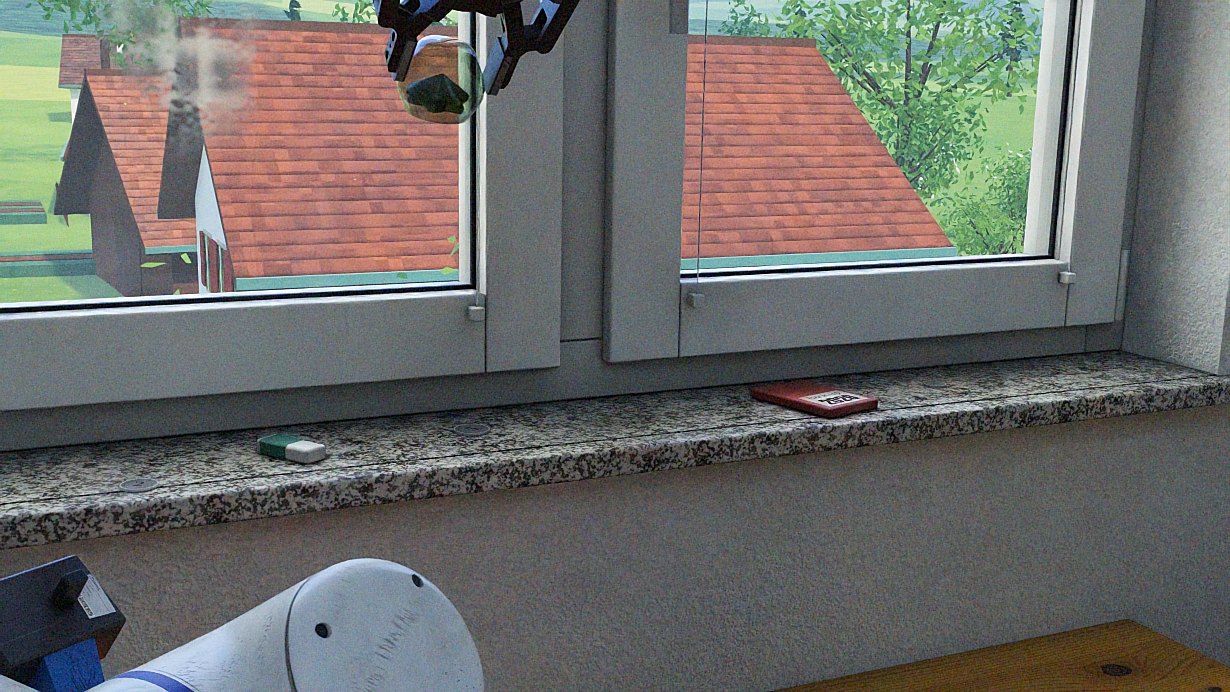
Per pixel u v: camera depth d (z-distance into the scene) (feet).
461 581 3.636
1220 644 5.027
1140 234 5.012
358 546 3.489
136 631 3.286
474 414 3.977
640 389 4.265
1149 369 4.794
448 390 3.987
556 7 2.982
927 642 4.401
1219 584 4.959
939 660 4.390
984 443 4.339
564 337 4.116
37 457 3.459
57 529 3.059
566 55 3.941
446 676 1.760
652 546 3.875
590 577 3.806
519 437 3.737
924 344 4.718
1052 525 4.539
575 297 4.105
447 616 1.810
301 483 3.291
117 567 3.237
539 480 3.559
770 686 4.158
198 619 3.346
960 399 4.286
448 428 3.816
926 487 4.271
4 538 3.014
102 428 3.587
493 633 3.708
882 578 4.266
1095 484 4.588
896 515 4.240
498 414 3.982
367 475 3.363
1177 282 4.871
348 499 3.342
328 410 3.842
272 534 3.385
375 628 1.705
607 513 3.789
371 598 1.722
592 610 3.830
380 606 1.728
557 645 3.803
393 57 2.983
